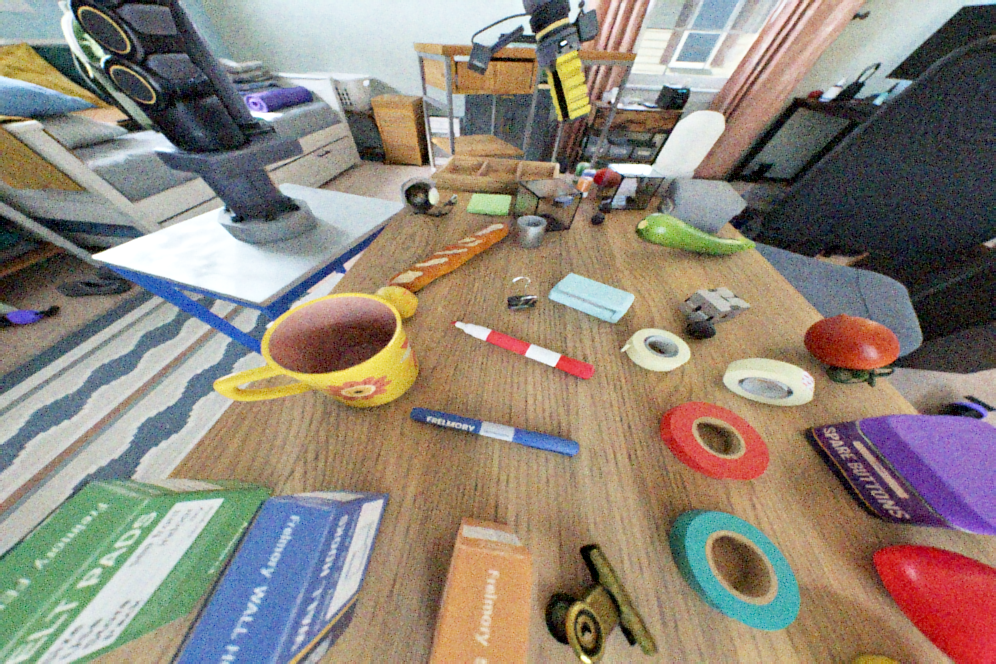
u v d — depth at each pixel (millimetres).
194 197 1354
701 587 158
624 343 304
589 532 186
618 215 533
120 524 113
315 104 2115
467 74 1258
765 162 2584
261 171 487
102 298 1260
